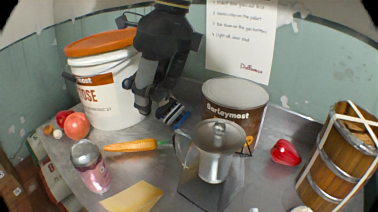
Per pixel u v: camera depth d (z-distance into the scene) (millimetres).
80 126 454
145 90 299
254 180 383
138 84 297
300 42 395
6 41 842
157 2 251
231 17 472
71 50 375
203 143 270
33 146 1099
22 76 1132
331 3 283
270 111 508
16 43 954
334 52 345
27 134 1316
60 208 896
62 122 499
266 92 412
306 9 338
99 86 438
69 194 898
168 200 347
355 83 336
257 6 412
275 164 418
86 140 325
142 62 282
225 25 495
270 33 432
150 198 325
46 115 1491
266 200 336
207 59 588
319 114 447
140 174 401
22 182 1157
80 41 506
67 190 882
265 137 504
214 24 512
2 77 924
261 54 478
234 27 483
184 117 556
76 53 375
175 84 351
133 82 303
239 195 353
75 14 937
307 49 392
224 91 411
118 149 435
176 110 561
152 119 580
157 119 580
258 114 370
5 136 1064
